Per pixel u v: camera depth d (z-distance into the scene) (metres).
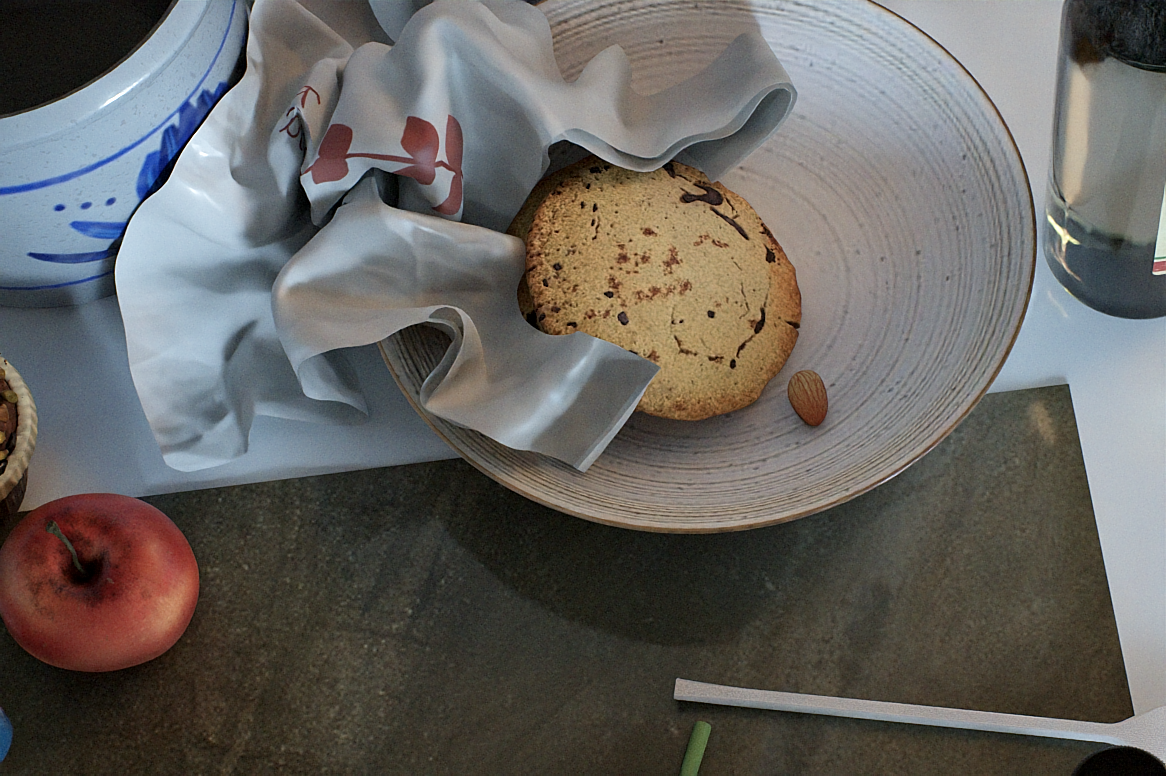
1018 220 1.182
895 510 1.176
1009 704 1.137
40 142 1.121
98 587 1.124
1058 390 1.195
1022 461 1.182
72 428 1.217
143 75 1.125
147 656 1.138
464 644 1.162
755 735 1.138
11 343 1.236
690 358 1.170
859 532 1.173
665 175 1.212
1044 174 1.241
